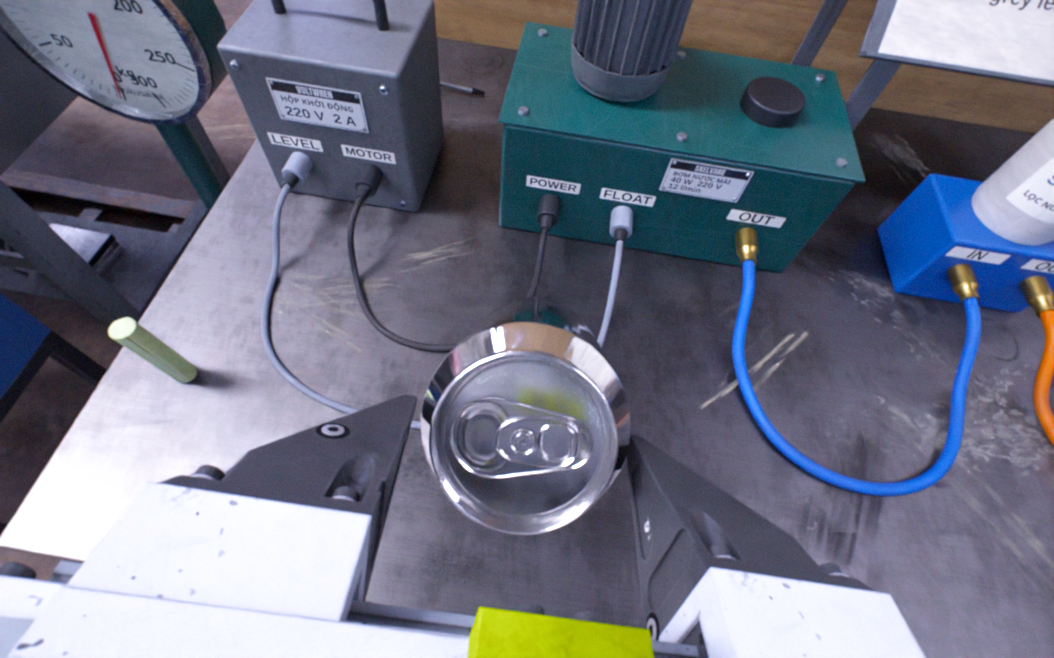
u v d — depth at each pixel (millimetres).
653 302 515
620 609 373
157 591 84
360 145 484
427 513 397
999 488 442
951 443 450
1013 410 482
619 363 477
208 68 679
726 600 105
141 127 1733
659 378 472
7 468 1154
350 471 122
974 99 696
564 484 153
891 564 403
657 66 435
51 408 1229
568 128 440
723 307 519
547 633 81
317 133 480
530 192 502
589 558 389
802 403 470
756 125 461
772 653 98
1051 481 449
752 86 464
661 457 162
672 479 149
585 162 461
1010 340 524
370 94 436
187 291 482
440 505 401
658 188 474
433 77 520
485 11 696
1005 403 485
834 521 417
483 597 371
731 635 99
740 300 525
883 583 396
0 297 846
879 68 480
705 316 511
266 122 478
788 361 492
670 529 132
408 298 496
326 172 521
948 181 514
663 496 140
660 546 136
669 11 399
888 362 499
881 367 496
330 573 92
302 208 544
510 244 540
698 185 462
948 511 428
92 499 385
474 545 388
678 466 159
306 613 86
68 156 1643
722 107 471
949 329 525
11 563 92
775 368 487
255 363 450
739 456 439
